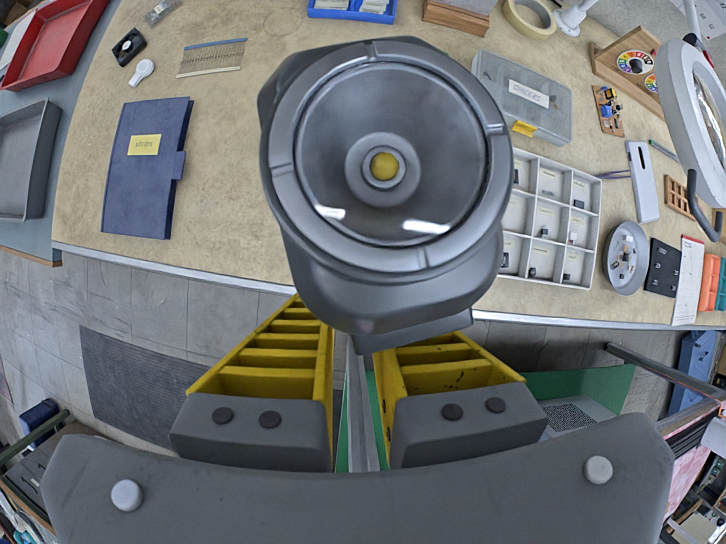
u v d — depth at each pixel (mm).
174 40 340
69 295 1090
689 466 466
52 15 303
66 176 340
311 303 50
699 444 406
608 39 392
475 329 1250
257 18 350
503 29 378
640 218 413
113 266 1108
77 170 342
